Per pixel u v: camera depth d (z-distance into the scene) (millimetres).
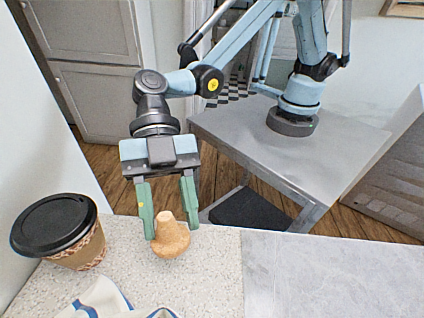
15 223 213
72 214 230
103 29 1219
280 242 329
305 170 503
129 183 1541
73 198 243
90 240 241
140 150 244
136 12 1164
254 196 1200
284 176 481
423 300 275
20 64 232
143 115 264
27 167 255
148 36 1384
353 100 1684
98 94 1530
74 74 1435
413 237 1313
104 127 1750
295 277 289
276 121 620
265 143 587
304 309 259
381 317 257
